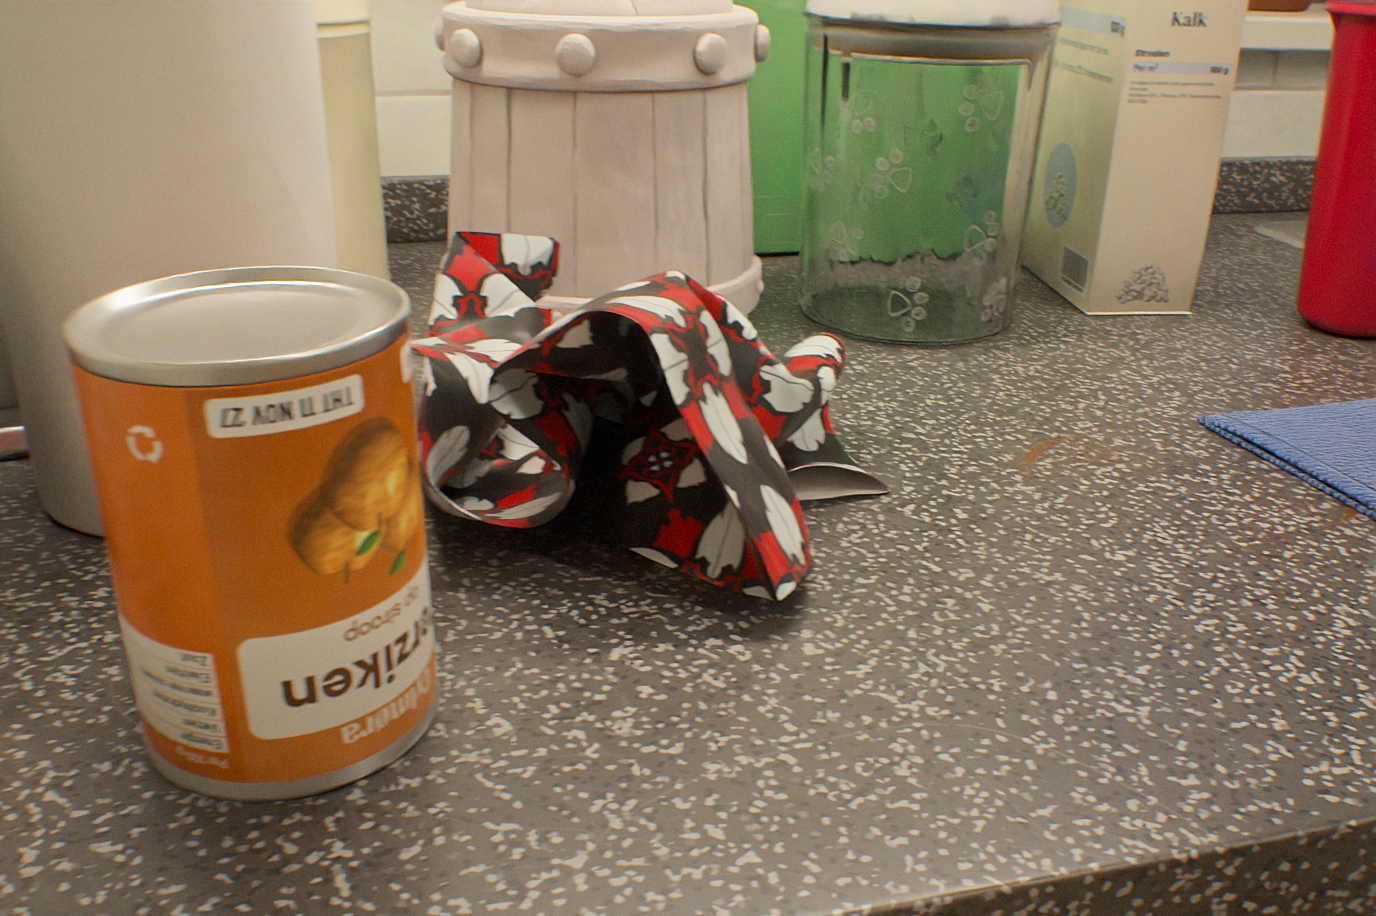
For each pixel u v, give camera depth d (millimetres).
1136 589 390
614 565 397
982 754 311
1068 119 680
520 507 408
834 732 318
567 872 269
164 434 249
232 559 261
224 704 276
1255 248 815
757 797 294
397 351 274
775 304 668
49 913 253
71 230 359
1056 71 694
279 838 277
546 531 418
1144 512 441
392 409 275
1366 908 304
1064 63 683
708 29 525
